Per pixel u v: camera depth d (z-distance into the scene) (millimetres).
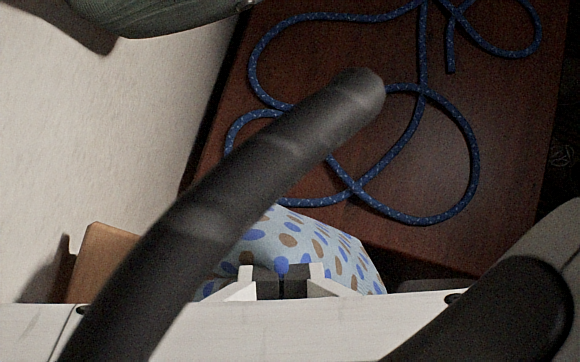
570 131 1133
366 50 684
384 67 680
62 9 249
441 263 649
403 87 662
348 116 51
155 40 409
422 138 668
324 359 150
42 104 263
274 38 689
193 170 762
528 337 54
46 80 259
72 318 178
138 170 481
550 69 675
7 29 209
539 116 668
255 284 217
